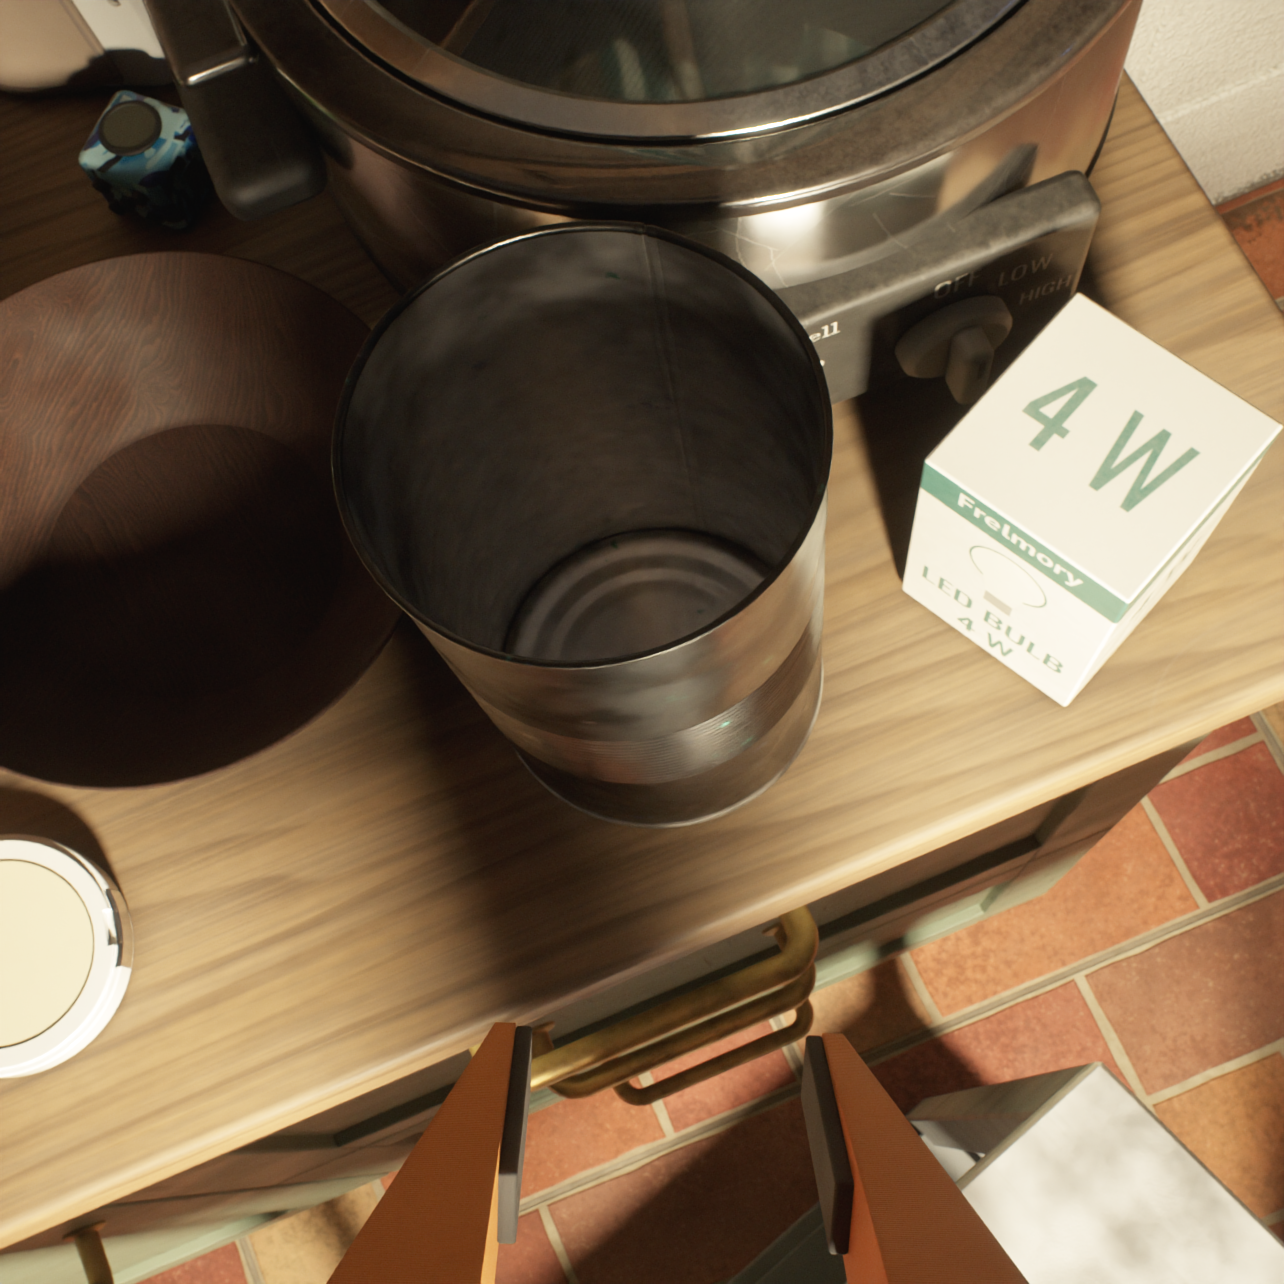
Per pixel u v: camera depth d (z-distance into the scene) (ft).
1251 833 4.569
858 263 1.532
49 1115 1.750
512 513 1.648
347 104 1.434
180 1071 1.749
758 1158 4.472
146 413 1.931
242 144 1.574
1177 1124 4.390
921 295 1.560
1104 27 1.393
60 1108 1.751
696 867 1.752
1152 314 1.865
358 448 1.243
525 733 1.437
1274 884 4.534
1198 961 4.494
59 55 2.006
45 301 1.838
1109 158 1.921
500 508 1.616
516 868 1.771
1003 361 1.868
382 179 1.526
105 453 1.936
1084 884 4.577
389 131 1.423
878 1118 0.640
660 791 1.578
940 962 4.560
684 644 1.133
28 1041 1.738
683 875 1.751
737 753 1.533
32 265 2.025
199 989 1.770
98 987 1.741
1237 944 4.495
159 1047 1.758
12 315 1.833
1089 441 1.443
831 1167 0.622
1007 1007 4.514
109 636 1.878
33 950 1.761
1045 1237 1.722
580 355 1.422
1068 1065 4.456
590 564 1.836
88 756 1.744
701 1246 4.427
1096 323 1.471
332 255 1.988
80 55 2.002
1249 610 1.766
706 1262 4.415
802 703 1.600
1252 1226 1.705
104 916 1.766
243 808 1.818
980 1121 2.412
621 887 1.754
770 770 1.703
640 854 1.762
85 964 1.751
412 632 1.852
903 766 1.759
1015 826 2.885
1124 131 1.928
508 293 1.294
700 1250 4.425
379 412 1.274
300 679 1.801
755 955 3.118
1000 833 2.892
